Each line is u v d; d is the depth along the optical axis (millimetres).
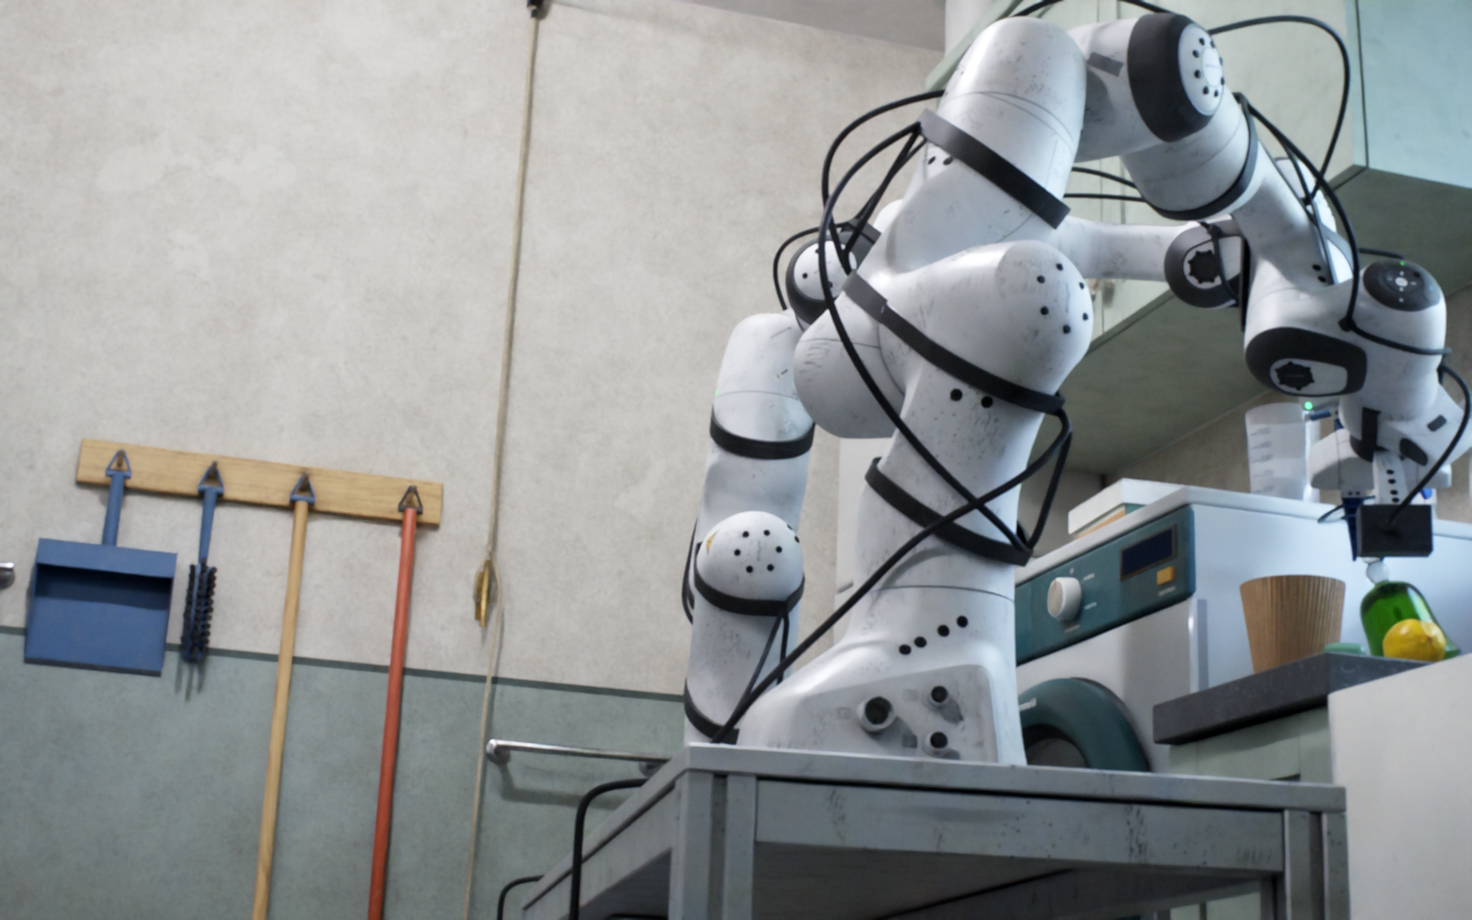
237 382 3699
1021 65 1536
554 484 3825
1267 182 1875
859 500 1427
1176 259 2124
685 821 1135
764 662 2039
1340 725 1720
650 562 3838
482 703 3670
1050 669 2438
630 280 3986
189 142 3797
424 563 3709
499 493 3788
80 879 3383
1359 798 1681
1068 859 1167
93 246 3688
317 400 3734
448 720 3643
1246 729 1909
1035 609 2491
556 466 3836
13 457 3542
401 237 3870
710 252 4055
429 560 3714
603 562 3811
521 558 3766
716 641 2112
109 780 3441
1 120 3701
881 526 1396
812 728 1313
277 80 3884
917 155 4260
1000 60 1542
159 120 3792
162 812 3453
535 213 3966
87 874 3388
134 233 3718
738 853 1134
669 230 4041
